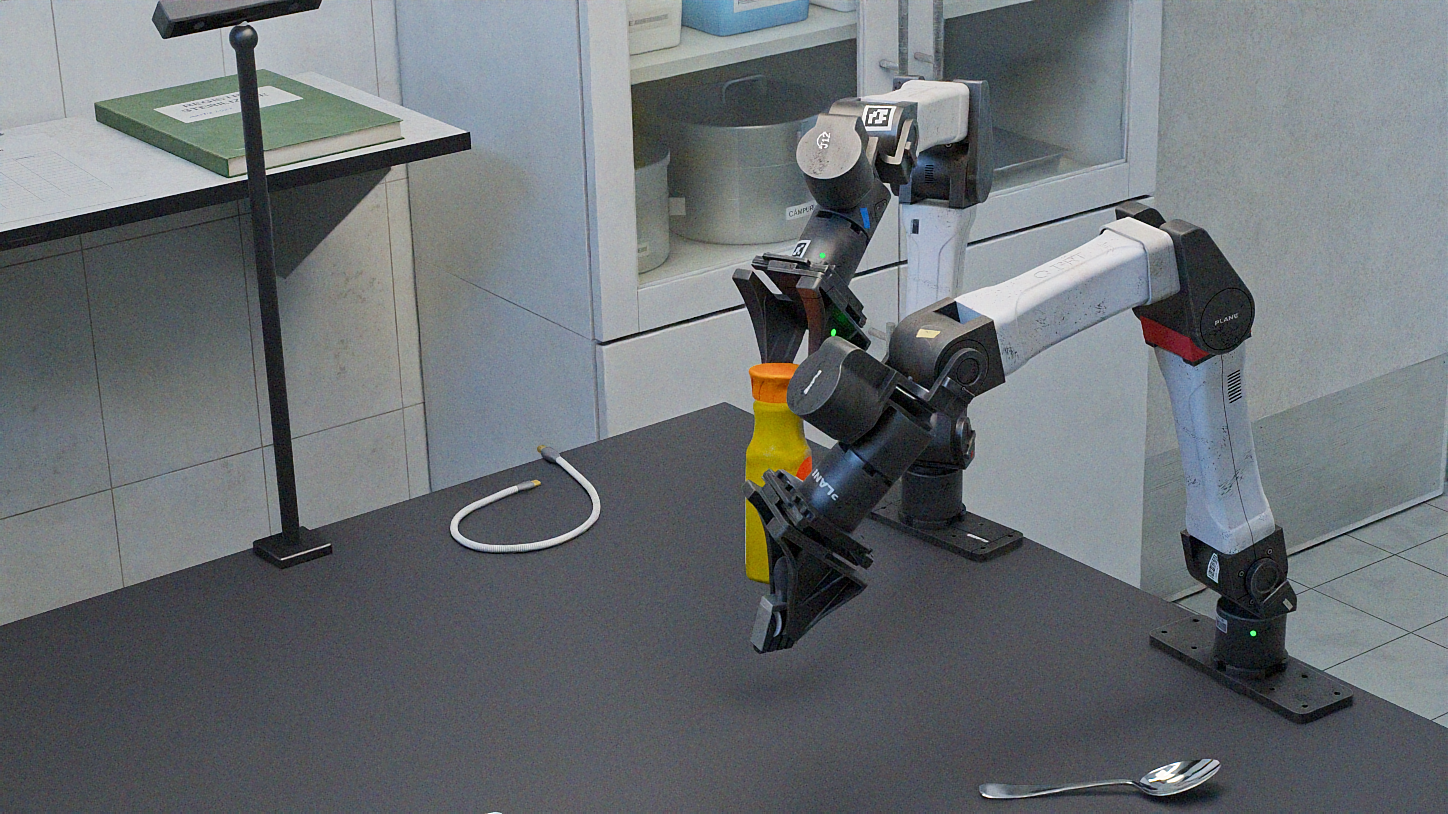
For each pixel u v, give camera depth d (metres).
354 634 2.502
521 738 2.303
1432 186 4.206
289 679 2.419
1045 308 2.101
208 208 3.102
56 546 3.110
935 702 2.345
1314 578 4.192
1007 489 3.438
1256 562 2.294
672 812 2.179
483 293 3.161
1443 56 4.127
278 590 2.597
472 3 3.015
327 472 3.309
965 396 2.063
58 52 2.934
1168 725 2.294
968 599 2.537
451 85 3.101
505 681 2.404
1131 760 2.239
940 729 2.298
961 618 2.499
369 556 2.665
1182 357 2.196
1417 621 4.041
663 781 2.227
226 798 2.220
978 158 2.538
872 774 2.229
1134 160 3.401
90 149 2.825
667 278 3.002
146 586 2.613
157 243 3.075
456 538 2.688
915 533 2.669
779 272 2.251
